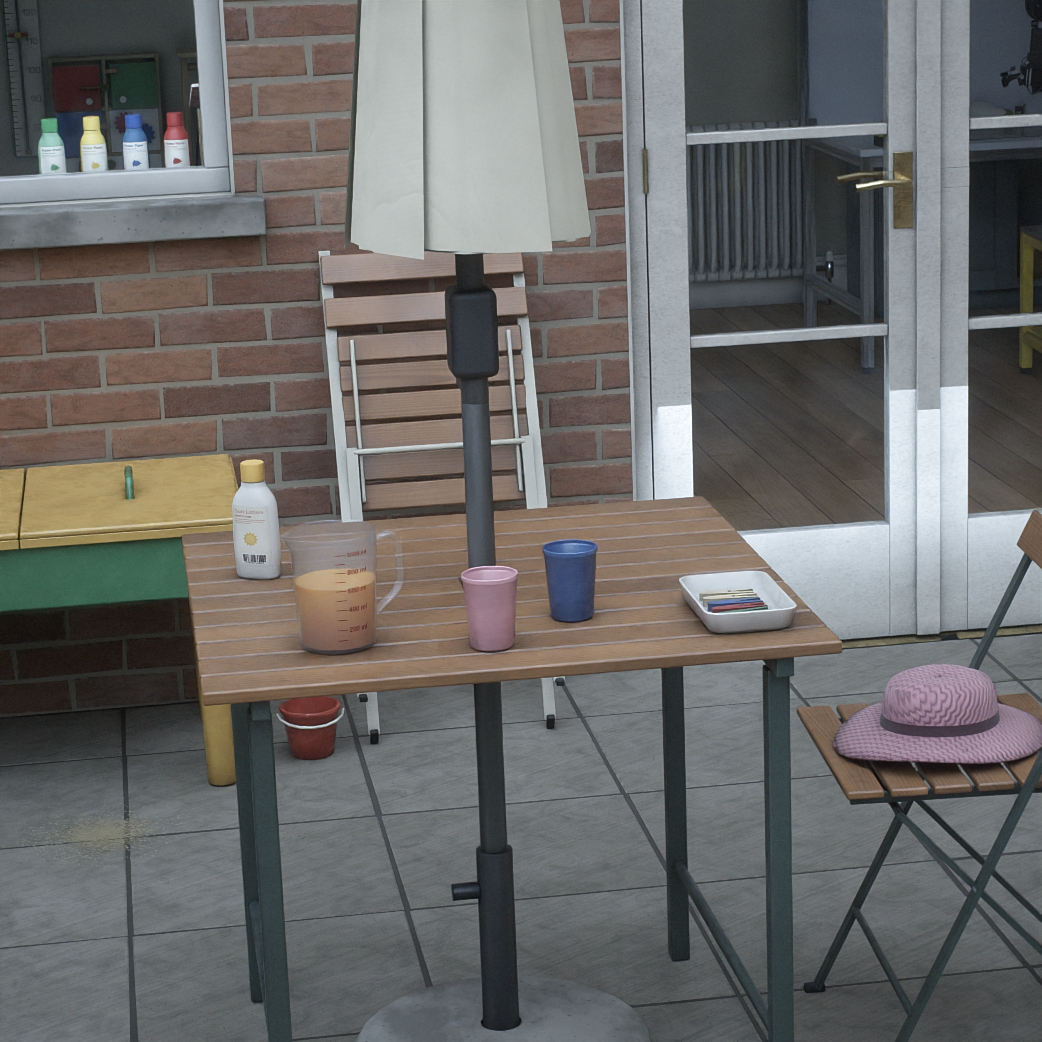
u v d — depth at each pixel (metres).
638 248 5.518
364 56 3.440
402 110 3.390
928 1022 3.952
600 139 5.425
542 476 5.350
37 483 5.221
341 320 5.340
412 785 5.034
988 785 3.603
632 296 5.541
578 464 5.581
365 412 5.331
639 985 4.118
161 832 4.842
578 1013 3.871
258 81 5.294
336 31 5.292
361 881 4.574
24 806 5.002
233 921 4.425
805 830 4.729
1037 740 3.730
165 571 4.920
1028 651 5.703
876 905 4.385
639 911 4.399
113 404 5.399
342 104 5.328
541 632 3.436
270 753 3.321
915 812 4.798
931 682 3.721
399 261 5.378
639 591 3.599
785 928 3.484
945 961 3.639
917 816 4.778
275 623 3.514
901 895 4.422
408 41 3.372
